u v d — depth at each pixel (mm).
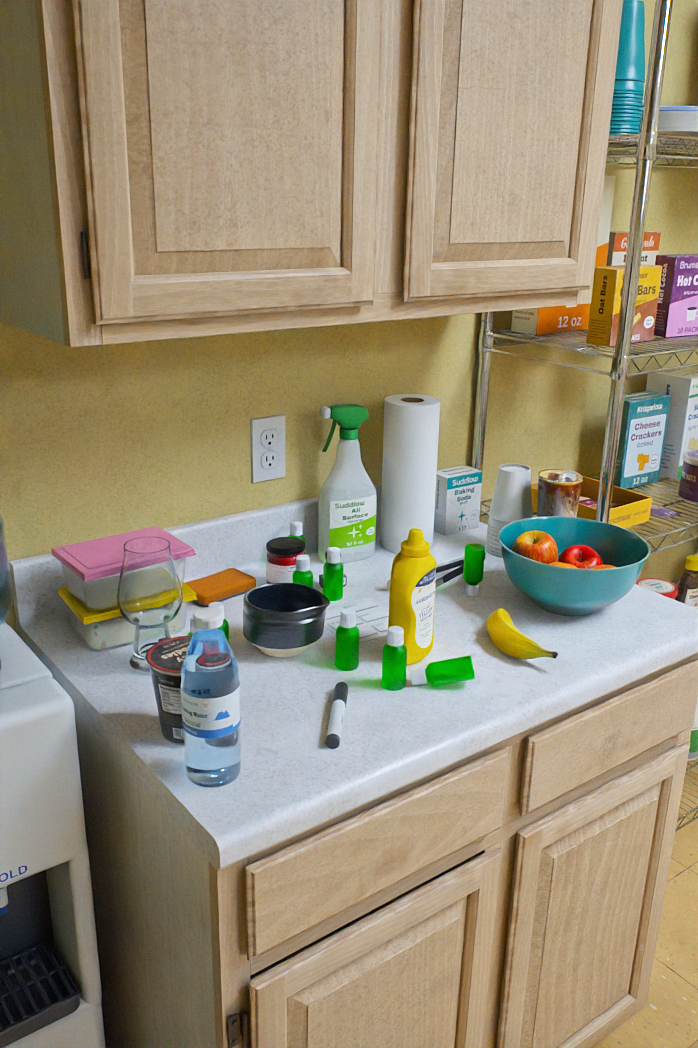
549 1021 1519
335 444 1713
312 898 1079
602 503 1672
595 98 1405
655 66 1428
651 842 1576
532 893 1370
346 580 1575
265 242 1141
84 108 972
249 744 1131
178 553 1353
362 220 1216
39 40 958
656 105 1447
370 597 1542
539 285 1448
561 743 1300
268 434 1610
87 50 954
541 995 1478
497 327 1876
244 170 1097
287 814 1012
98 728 1206
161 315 1087
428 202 1272
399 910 1181
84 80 963
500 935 1390
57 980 1295
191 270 1106
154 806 1122
